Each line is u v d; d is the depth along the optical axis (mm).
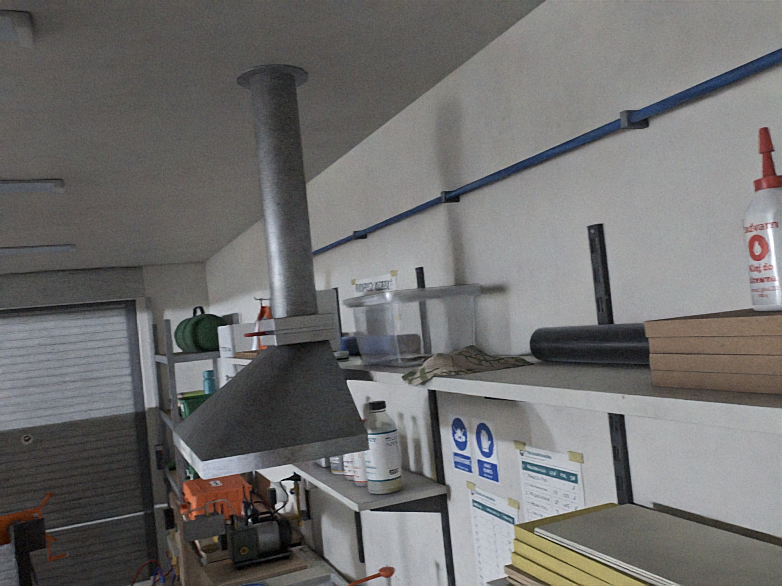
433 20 1308
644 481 1137
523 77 1353
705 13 955
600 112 1162
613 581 883
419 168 1799
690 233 1010
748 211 736
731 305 955
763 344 646
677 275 1038
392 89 1683
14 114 1590
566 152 1252
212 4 1156
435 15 1287
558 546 991
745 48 903
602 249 1175
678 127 1014
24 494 4793
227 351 3772
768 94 879
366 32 1332
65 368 4941
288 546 2888
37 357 4878
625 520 1033
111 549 4980
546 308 1344
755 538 950
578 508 1301
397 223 1953
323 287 2620
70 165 2083
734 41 917
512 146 1406
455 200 1614
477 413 1624
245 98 1641
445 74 1614
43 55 1289
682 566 842
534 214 1356
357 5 1214
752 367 657
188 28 1237
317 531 2970
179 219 3231
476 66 1506
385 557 2250
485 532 1632
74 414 4944
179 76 1460
